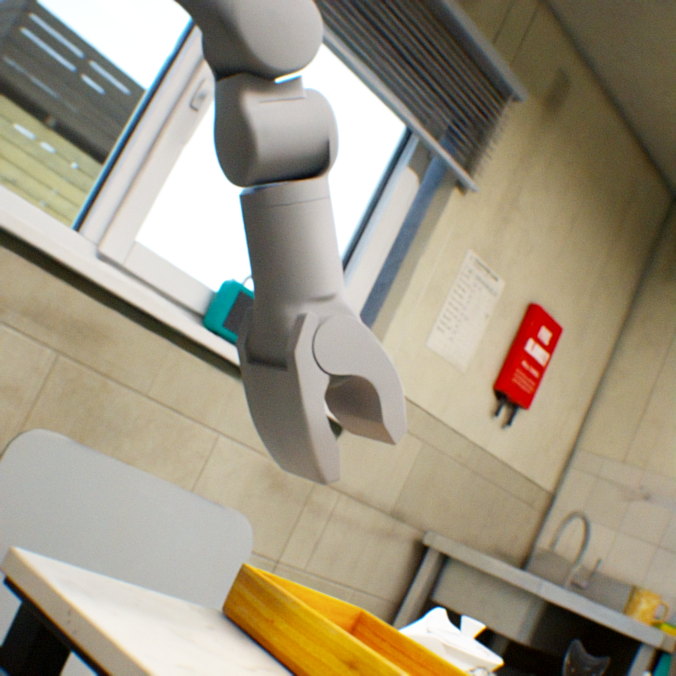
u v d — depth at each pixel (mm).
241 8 571
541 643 2353
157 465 1913
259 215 614
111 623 586
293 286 618
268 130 591
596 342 3048
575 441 3156
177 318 1826
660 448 2880
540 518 3035
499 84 2387
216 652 649
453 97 2274
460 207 2415
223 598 1331
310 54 599
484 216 2492
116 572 1207
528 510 2969
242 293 1964
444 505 2639
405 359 2387
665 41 2391
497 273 2584
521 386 2712
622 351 3118
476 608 2408
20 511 1099
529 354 2706
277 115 596
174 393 1907
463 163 2399
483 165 2446
